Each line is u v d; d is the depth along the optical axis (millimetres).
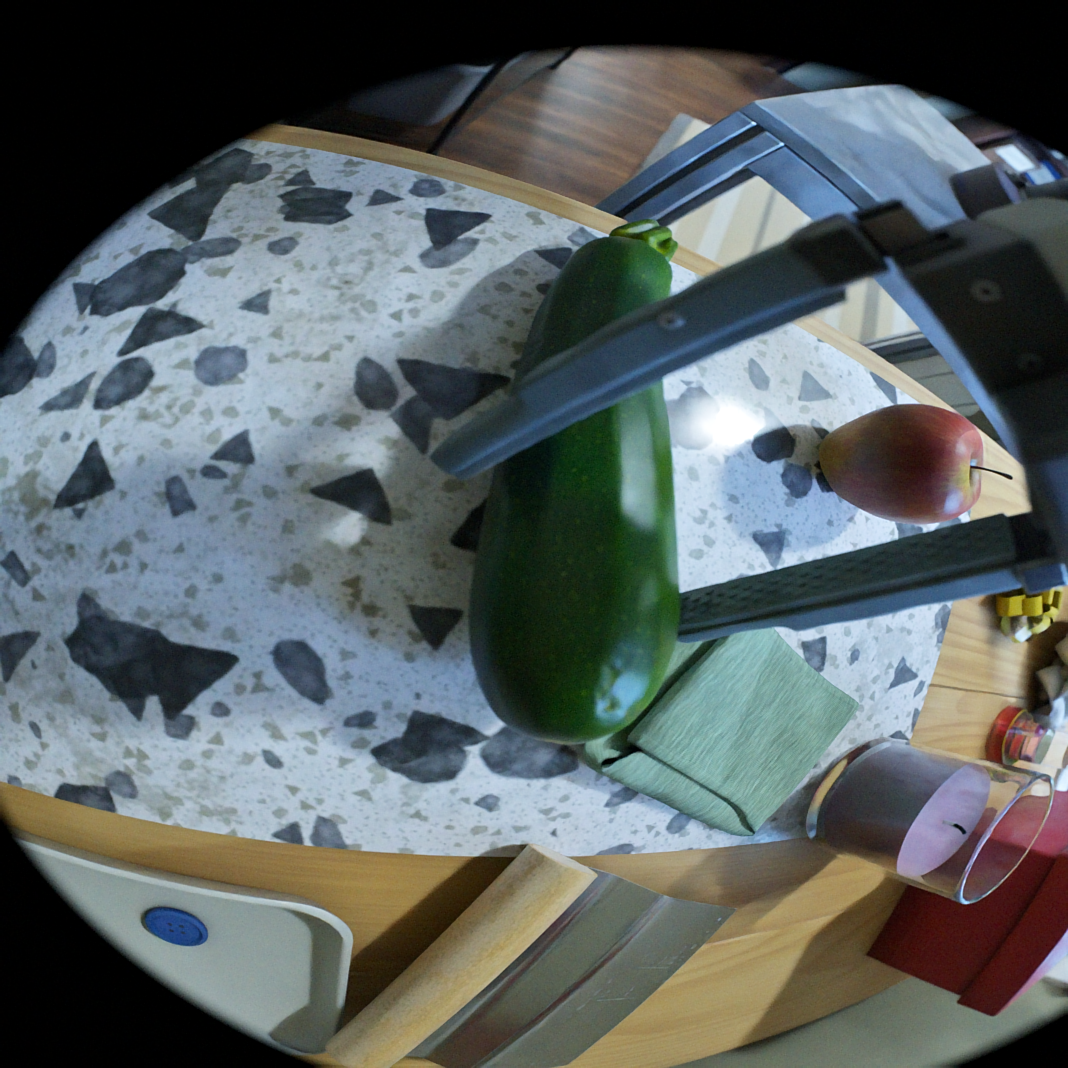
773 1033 298
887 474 200
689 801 209
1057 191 251
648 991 212
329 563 151
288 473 142
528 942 157
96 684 116
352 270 140
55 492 106
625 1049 225
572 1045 183
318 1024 136
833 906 289
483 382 167
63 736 109
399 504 159
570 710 134
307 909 134
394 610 161
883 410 206
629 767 189
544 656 132
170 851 125
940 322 68
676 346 93
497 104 799
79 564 112
